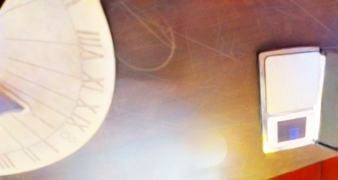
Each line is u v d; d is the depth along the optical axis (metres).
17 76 0.192
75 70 0.203
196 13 0.214
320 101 0.296
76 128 0.230
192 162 0.303
